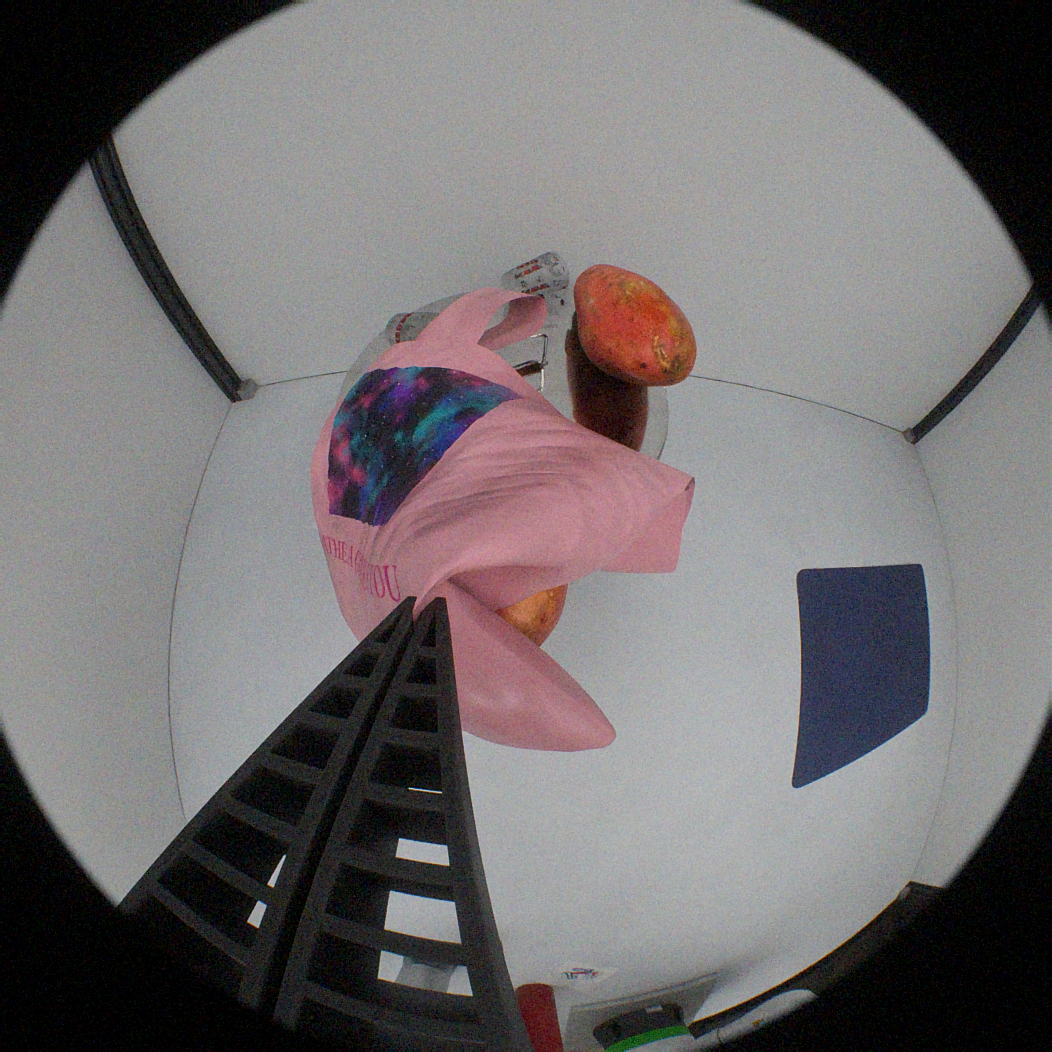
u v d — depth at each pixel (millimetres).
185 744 281
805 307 343
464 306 244
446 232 314
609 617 384
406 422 211
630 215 286
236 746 298
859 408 506
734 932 178
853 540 419
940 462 427
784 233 250
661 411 287
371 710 57
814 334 382
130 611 265
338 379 510
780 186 192
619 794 306
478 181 254
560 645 372
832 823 241
